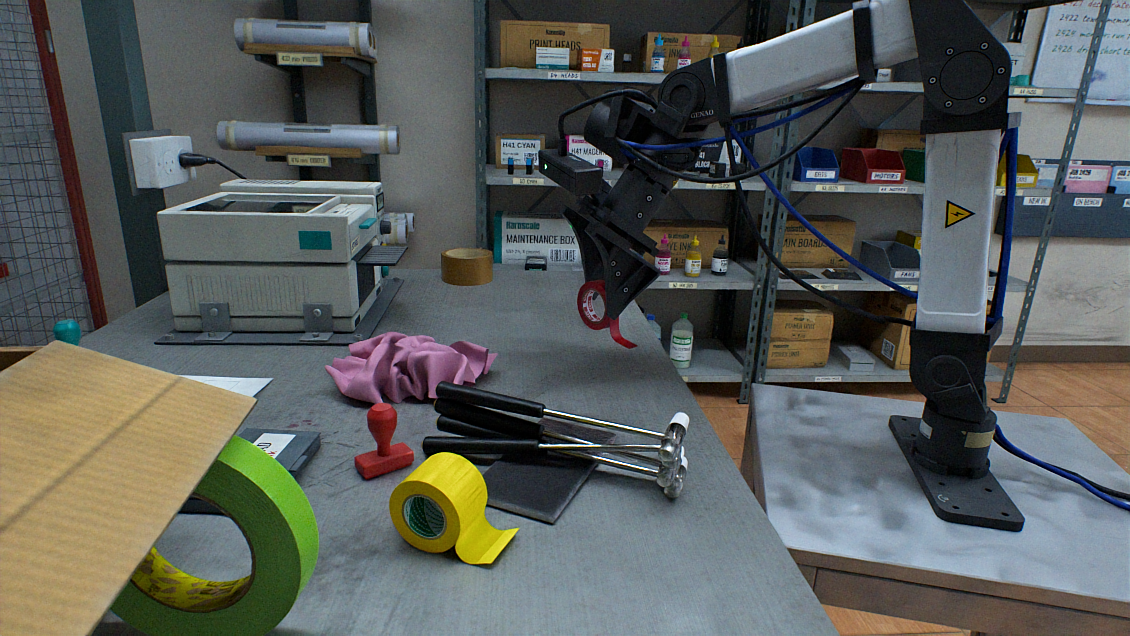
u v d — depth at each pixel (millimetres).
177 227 821
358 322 901
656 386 756
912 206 2983
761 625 411
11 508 248
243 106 2653
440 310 1002
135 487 282
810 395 840
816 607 428
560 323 960
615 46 2681
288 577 361
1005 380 2762
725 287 2547
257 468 351
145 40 2553
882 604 548
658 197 735
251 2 2538
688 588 441
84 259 2117
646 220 744
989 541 563
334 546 471
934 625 1571
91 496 268
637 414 686
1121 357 3299
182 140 1051
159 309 966
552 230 2666
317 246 840
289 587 363
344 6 2565
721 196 2906
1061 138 2933
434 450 587
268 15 2556
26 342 2526
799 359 2742
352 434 627
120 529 259
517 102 2722
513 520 506
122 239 2782
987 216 584
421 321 950
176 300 849
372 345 777
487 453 578
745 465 868
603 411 690
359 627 400
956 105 556
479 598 426
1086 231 3011
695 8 2658
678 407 705
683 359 2698
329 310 865
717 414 2614
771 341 2716
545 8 2618
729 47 2457
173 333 861
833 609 1611
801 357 2741
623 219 720
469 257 1205
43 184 2613
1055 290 3166
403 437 625
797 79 633
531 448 566
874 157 2680
